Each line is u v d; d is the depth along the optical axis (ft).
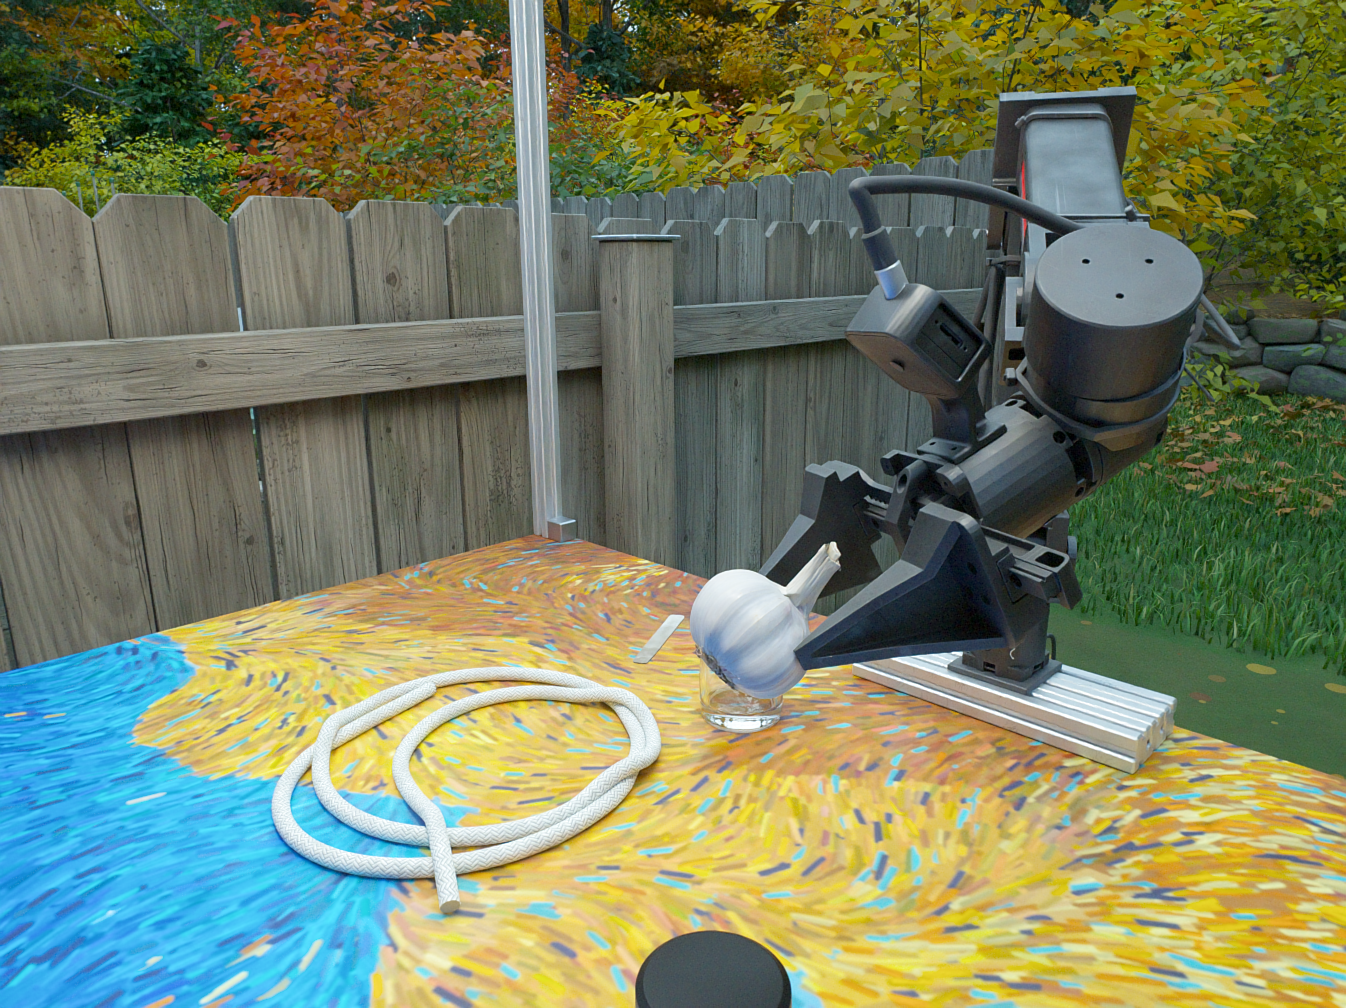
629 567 3.764
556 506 4.166
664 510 5.172
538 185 3.824
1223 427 21.338
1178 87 13.441
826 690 2.686
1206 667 9.353
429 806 2.006
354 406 4.183
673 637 3.068
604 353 4.987
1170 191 17.203
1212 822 2.051
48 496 3.382
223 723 2.515
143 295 3.497
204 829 2.047
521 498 4.962
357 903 1.809
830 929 1.732
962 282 8.076
